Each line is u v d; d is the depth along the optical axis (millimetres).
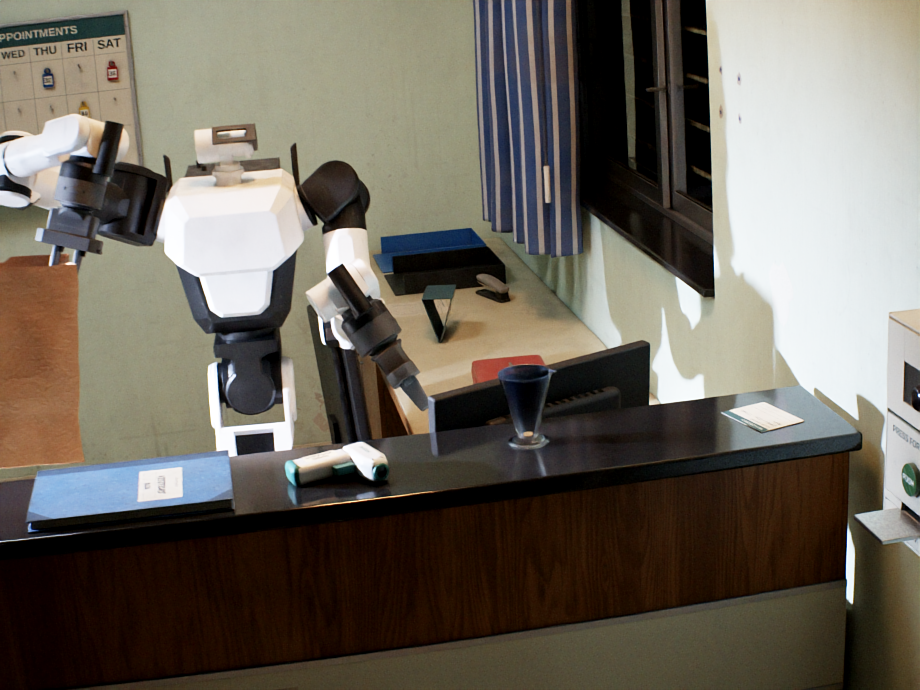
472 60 4975
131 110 4802
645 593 2318
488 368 3470
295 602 2217
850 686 2450
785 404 2405
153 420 5099
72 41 4709
